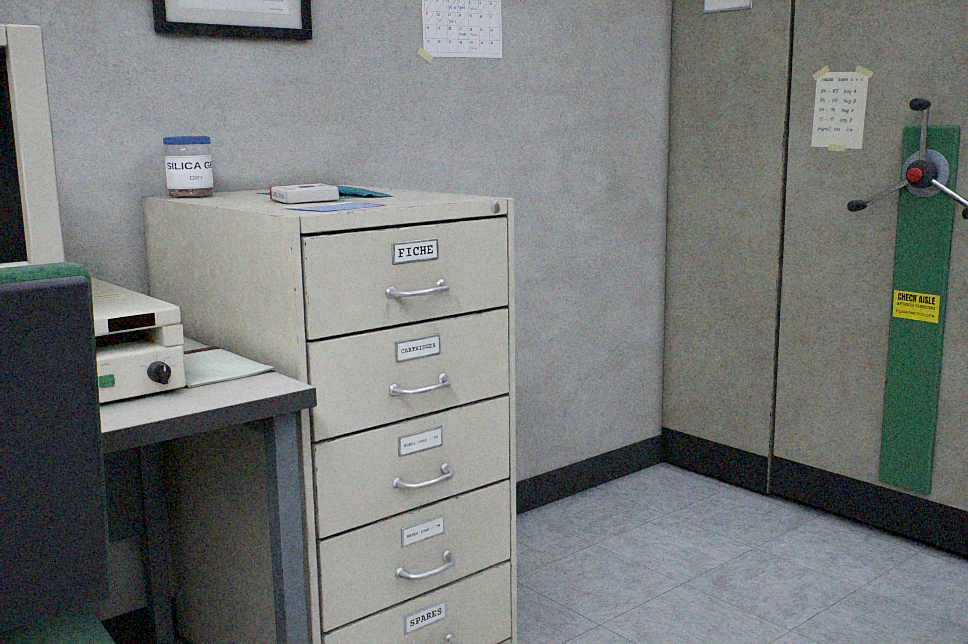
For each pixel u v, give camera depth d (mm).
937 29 2384
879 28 2495
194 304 1869
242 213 1661
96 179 1939
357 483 1691
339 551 1687
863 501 2714
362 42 2291
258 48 2124
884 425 2613
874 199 2511
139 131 1981
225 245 1729
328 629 1695
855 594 2357
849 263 2649
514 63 2605
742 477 3022
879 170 2547
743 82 2824
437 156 2483
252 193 2047
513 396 1913
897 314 2541
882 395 2629
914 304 2502
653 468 3220
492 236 1812
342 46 2258
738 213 2900
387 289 1671
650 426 3212
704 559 2554
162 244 1949
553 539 2687
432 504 1816
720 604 2318
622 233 2985
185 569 2103
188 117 2044
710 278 3011
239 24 2078
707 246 3003
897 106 2487
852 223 2626
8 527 1056
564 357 2896
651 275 3104
